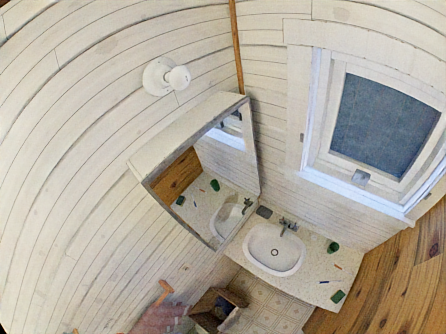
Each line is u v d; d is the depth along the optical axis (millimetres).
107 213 335
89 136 247
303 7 361
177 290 753
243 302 1274
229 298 1119
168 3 270
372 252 932
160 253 583
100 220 310
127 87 305
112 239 354
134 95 333
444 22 148
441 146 396
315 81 527
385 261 680
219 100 547
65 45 89
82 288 182
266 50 528
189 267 801
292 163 826
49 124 123
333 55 461
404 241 598
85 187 257
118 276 367
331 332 627
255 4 414
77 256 206
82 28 109
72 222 210
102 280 288
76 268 187
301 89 546
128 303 397
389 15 250
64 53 98
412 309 246
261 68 591
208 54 497
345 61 453
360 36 328
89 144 252
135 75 311
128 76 294
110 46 208
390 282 503
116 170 348
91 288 224
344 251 1063
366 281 747
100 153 289
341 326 594
